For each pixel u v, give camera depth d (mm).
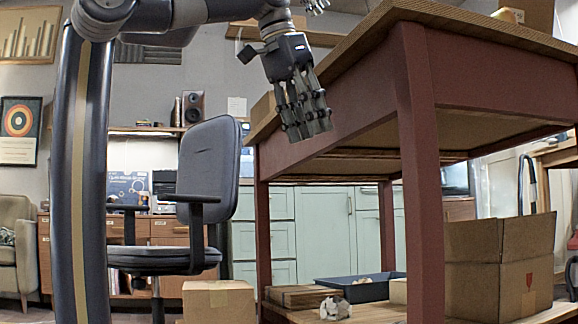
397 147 1200
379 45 789
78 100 770
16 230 2371
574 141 1951
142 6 634
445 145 1193
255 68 3720
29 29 3150
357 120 877
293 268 2962
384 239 1725
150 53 3447
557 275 2182
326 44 3922
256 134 1496
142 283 1707
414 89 677
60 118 755
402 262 3202
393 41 718
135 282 1697
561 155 2096
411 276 656
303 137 836
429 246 641
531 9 905
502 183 3420
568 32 2569
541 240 865
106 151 813
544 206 2205
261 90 3703
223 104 3593
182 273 1638
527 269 849
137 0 634
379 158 1244
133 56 3406
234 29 3561
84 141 765
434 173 663
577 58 813
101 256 754
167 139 3422
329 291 1339
